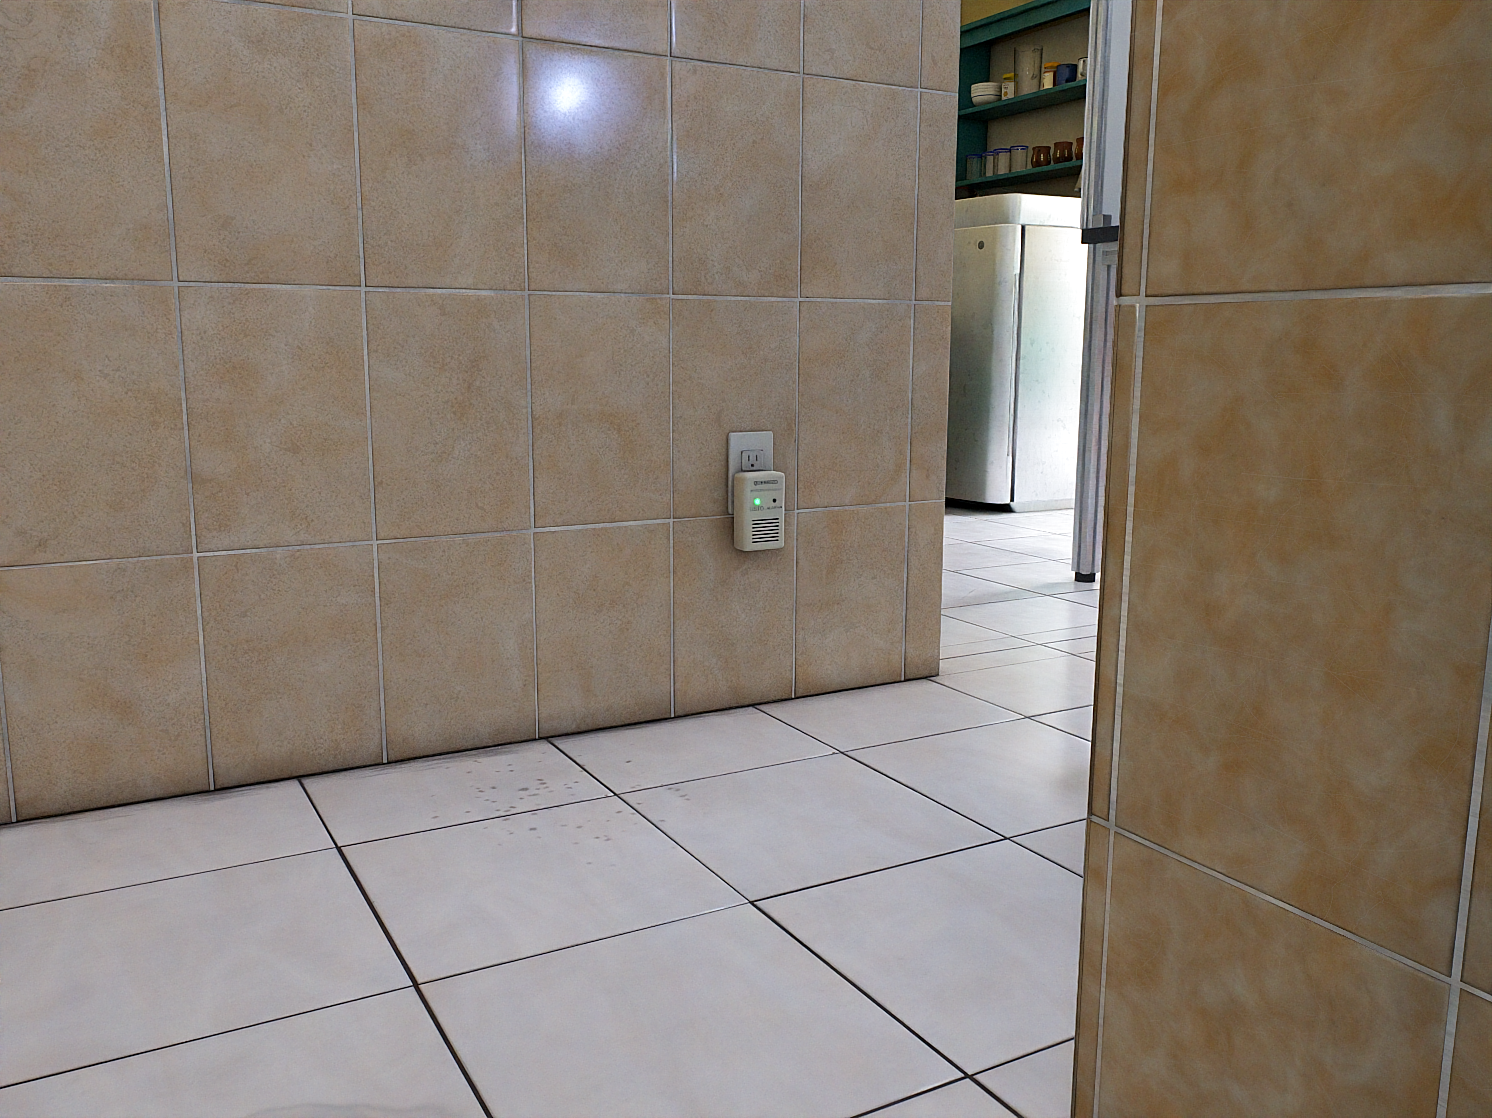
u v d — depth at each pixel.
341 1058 0.890
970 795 1.417
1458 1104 0.536
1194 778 0.650
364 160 1.400
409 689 1.519
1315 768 0.585
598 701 1.649
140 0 1.270
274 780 1.457
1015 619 2.334
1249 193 0.592
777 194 1.666
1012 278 3.664
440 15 1.417
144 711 1.374
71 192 1.265
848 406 1.774
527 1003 0.966
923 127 1.764
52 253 1.265
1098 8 2.527
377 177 1.410
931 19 1.744
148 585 1.357
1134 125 0.651
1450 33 0.503
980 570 2.845
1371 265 0.540
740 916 1.114
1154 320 0.649
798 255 1.697
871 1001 0.971
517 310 1.514
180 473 1.356
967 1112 0.830
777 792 1.424
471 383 1.499
